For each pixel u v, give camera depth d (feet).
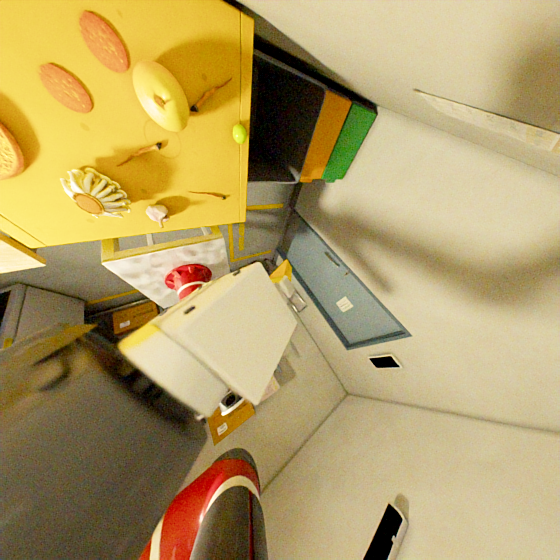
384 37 0.561
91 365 0.180
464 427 3.328
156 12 0.731
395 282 3.895
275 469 5.338
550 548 1.730
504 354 2.713
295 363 7.561
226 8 0.813
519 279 2.339
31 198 0.983
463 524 2.224
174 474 0.178
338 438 5.168
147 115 0.961
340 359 6.977
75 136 0.887
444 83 0.722
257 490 0.766
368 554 2.348
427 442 3.488
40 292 4.051
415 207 3.103
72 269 4.158
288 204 6.437
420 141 2.752
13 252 1.353
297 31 0.899
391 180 3.293
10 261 1.390
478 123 1.085
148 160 1.124
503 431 2.892
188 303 0.313
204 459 5.062
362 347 5.584
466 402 3.423
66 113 0.817
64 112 0.812
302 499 3.976
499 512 2.139
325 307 7.047
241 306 0.254
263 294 0.300
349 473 3.884
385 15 0.445
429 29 0.423
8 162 0.809
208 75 0.959
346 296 5.748
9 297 3.549
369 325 5.283
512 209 2.203
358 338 5.919
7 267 1.412
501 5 0.281
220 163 1.376
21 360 0.173
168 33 0.787
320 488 3.966
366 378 5.929
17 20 0.606
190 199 1.488
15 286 3.688
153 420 0.168
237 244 6.788
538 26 0.288
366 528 2.786
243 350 0.241
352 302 5.596
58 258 3.795
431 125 2.486
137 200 1.279
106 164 1.034
